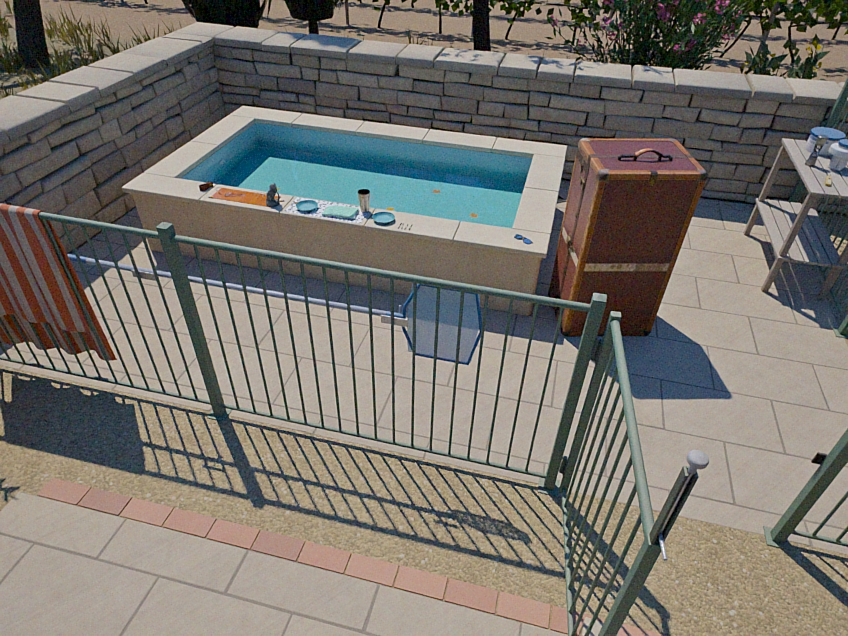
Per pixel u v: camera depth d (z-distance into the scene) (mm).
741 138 4974
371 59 5303
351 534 2677
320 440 3089
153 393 3317
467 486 2892
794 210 4560
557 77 5004
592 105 5087
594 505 2829
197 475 2903
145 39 8610
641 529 2737
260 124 5195
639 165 3156
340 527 2702
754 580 2565
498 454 3046
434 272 3915
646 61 6853
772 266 4129
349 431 3031
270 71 5621
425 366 3544
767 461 3063
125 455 2986
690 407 3343
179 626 2351
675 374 3550
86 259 2781
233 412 3223
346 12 10950
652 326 3764
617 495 1821
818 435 3209
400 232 3749
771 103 4755
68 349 3212
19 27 7539
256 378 3429
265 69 5622
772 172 4505
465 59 5193
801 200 5181
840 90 4731
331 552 2601
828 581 2574
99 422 3148
